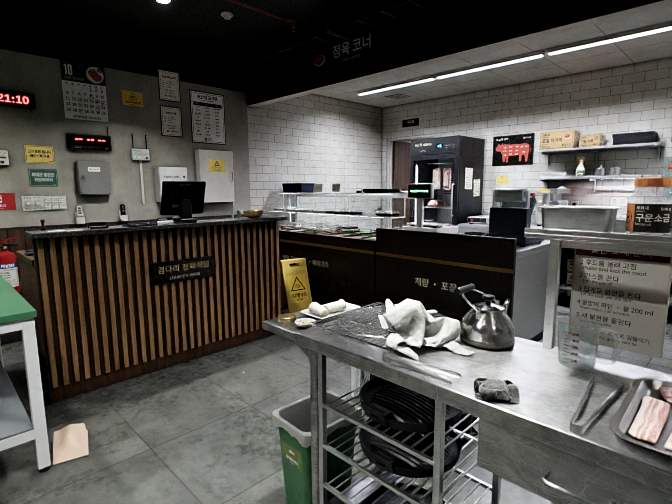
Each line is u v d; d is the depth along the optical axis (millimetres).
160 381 2892
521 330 3207
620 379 997
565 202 4892
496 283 3078
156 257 2958
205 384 2843
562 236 991
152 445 2171
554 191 4630
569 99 4906
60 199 3781
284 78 4512
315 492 1407
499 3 2851
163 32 4012
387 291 3816
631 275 1043
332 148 6126
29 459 2065
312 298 4572
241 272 3479
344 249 4143
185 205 3384
